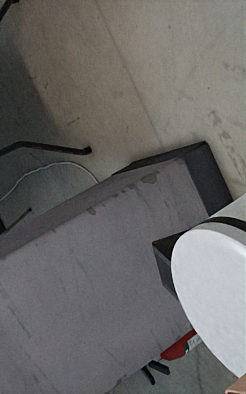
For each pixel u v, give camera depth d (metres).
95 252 1.565
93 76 2.101
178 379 2.717
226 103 1.625
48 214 1.865
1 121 2.978
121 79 1.972
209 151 1.767
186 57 1.668
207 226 0.903
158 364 1.907
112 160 2.269
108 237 1.587
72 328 1.516
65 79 2.269
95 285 1.557
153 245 1.093
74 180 2.620
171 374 2.754
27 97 2.610
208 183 1.759
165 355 1.962
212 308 0.961
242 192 1.745
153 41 1.750
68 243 1.529
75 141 2.440
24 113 2.713
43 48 2.294
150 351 1.621
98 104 2.161
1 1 2.389
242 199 0.962
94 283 1.556
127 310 1.597
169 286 1.096
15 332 1.443
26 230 1.736
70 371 1.504
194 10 1.560
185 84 1.725
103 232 1.581
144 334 1.616
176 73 1.734
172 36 1.674
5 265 1.445
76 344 1.517
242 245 0.838
